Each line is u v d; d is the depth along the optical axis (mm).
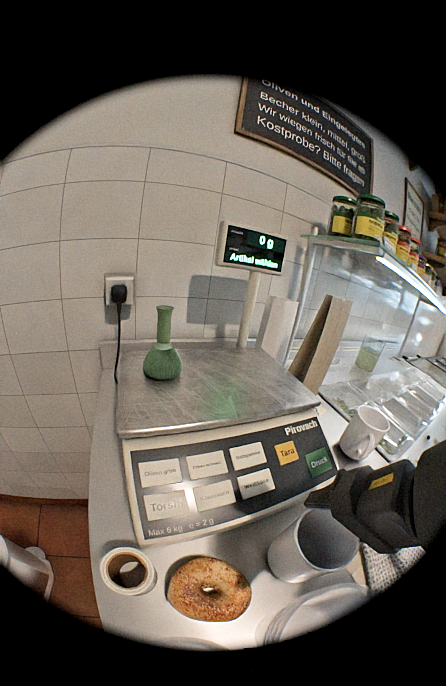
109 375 535
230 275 570
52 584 436
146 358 350
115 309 516
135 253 463
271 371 434
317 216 544
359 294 773
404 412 549
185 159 371
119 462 316
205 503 228
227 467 266
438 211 580
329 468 293
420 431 431
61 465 714
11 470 639
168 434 280
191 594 136
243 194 458
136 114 262
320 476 284
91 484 266
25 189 273
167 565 184
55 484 760
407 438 410
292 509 271
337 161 442
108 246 432
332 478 285
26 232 333
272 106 304
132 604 127
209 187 428
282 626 106
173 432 269
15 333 437
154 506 212
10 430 557
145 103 246
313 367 461
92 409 637
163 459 252
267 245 411
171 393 328
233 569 170
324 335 419
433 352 1729
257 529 241
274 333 533
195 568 165
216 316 621
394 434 456
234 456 275
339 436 427
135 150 324
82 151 279
